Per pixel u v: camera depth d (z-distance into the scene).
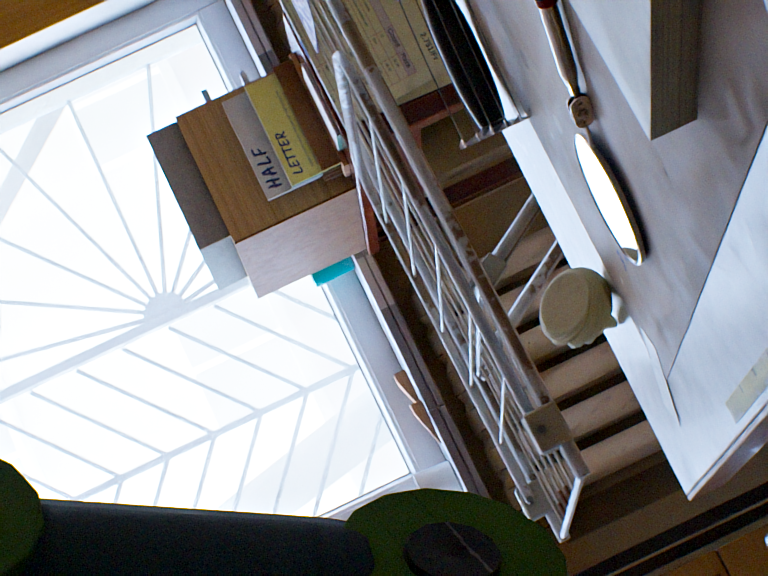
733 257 1.026
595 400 4.592
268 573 0.127
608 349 4.610
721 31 0.866
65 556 0.126
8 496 0.129
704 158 0.990
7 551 0.125
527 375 2.003
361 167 2.492
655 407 1.440
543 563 0.131
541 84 1.303
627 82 0.960
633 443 4.565
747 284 1.024
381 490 4.683
